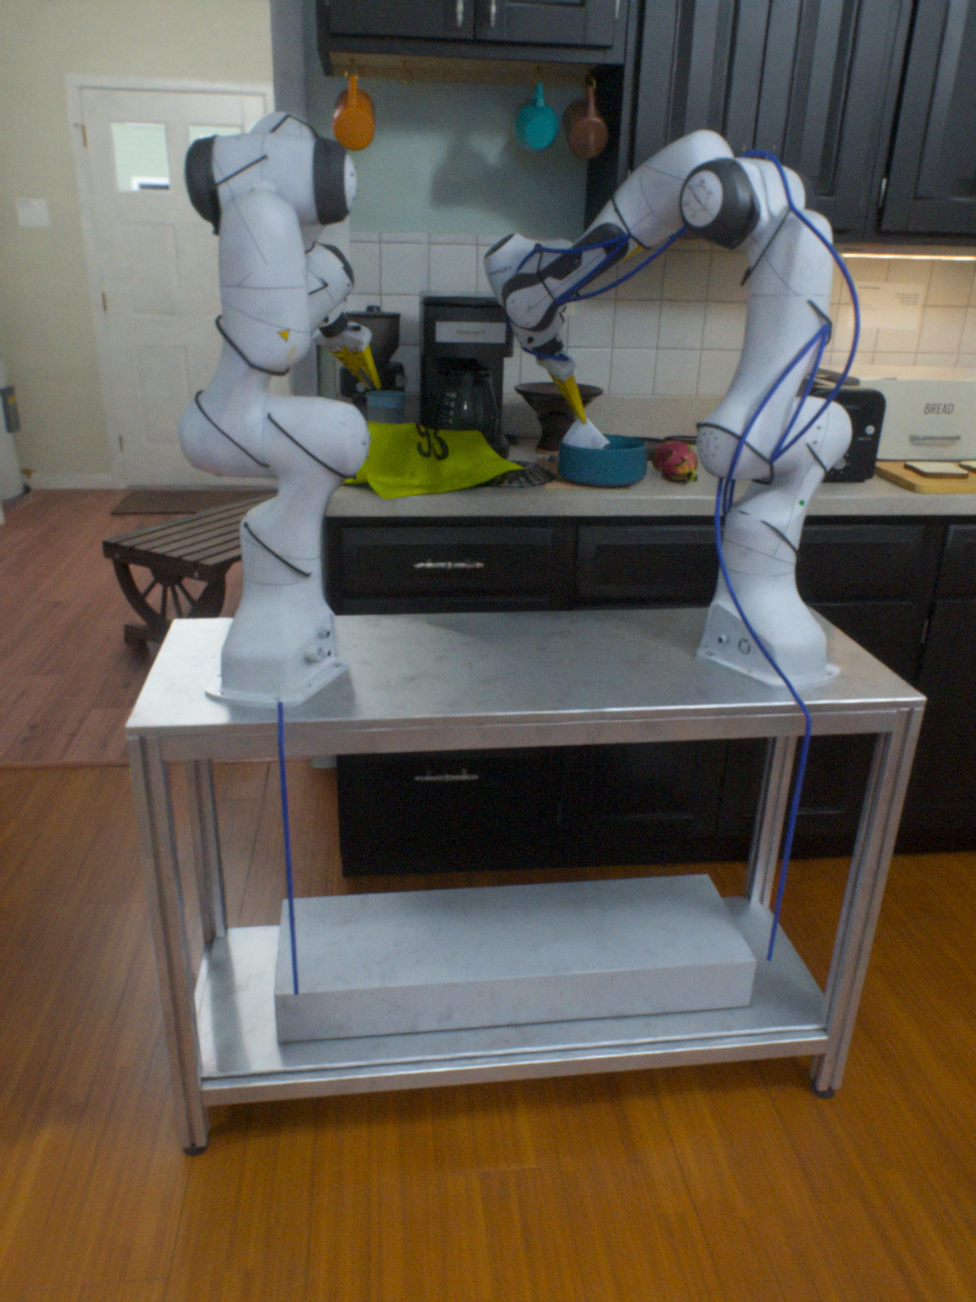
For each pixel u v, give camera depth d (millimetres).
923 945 2061
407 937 1664
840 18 1845
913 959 2019
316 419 1265
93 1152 1546
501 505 1824
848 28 1858
